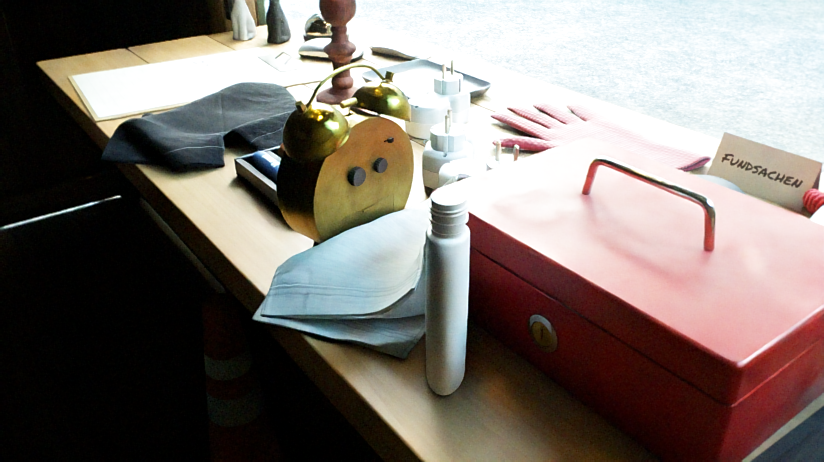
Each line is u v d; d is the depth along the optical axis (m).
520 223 0.469
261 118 0.878
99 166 2.589
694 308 0.384
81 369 1.819
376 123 0.559
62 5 2.310
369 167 0.570
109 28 2.265
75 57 1.159
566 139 0.808
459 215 0.402
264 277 0.577
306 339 0.507
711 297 0.393
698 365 0.359
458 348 0.437
